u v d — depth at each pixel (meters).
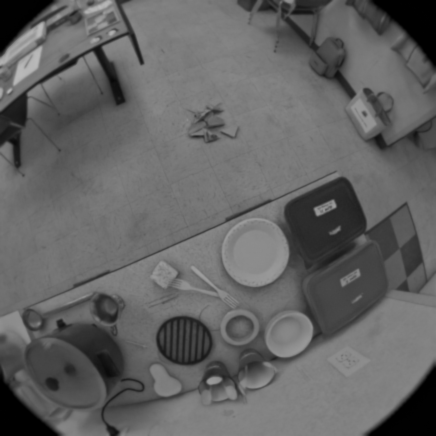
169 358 0.595
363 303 0.560
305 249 0.586
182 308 0.628
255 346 0.617
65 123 1.647
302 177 1.621
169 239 1.545
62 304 0.616
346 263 0.575
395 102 1.265
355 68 1.471
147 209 1.567
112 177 1.591
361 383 0.320
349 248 0.660
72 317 0.611
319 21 1.463
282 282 0.643
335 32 1.395
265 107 1.690
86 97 1.682
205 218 1.568
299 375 0.474
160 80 1.707
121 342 0.608
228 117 1.669
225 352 0.613
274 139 1.654
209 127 1.654
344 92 1.749
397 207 1.617
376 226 1.589
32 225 1.529
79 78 1.714
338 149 1.662
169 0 1.896
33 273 1.478
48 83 1.712
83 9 1.001
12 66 0.890
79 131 1.637
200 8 1.869
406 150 1.699
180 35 1.791
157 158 1.615
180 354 0.609
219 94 1.696
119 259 1.519
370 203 1.613
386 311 0.512
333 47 1.419
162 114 1.662
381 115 1.443
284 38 1.821
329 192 0.607
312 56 1.643
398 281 1.533
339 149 1.663
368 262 0.576
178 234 1.551
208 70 1.728
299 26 1.747
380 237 1.579
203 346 0.603
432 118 1.053
